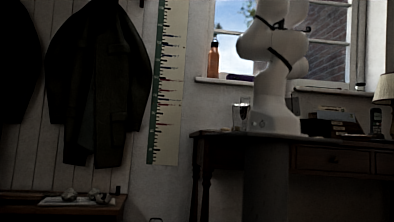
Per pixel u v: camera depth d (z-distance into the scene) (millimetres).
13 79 1623
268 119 1053
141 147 1742
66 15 1747
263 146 1076
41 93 1689
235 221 1769
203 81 1796
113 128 1631
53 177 1657
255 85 1153
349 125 1807
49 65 1639
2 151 1637
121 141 1636
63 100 1639
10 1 1669
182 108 1793
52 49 1635
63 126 1686
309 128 1638
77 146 1644
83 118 1625
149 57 1798
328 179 1865
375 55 2079
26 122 1665
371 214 1877
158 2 1837
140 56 1683
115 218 1310
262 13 1150
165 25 1828
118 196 1616
